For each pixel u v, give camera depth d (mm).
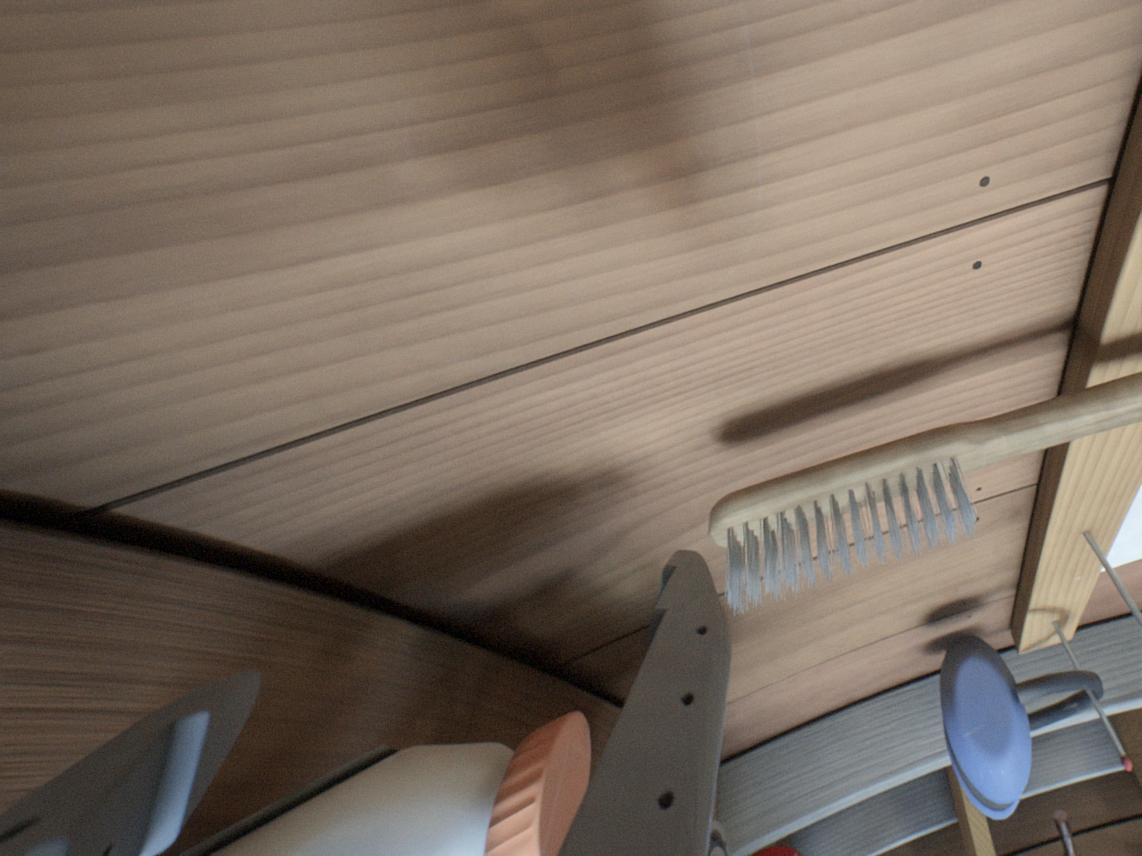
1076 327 287
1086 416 233
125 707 206
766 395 262
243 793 229
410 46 137
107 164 144
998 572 518
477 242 173
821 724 682
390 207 161
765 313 225
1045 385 319
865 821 1069
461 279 181
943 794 1071
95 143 141
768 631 470
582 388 227
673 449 272
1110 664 675
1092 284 254
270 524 232
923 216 210
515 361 209
